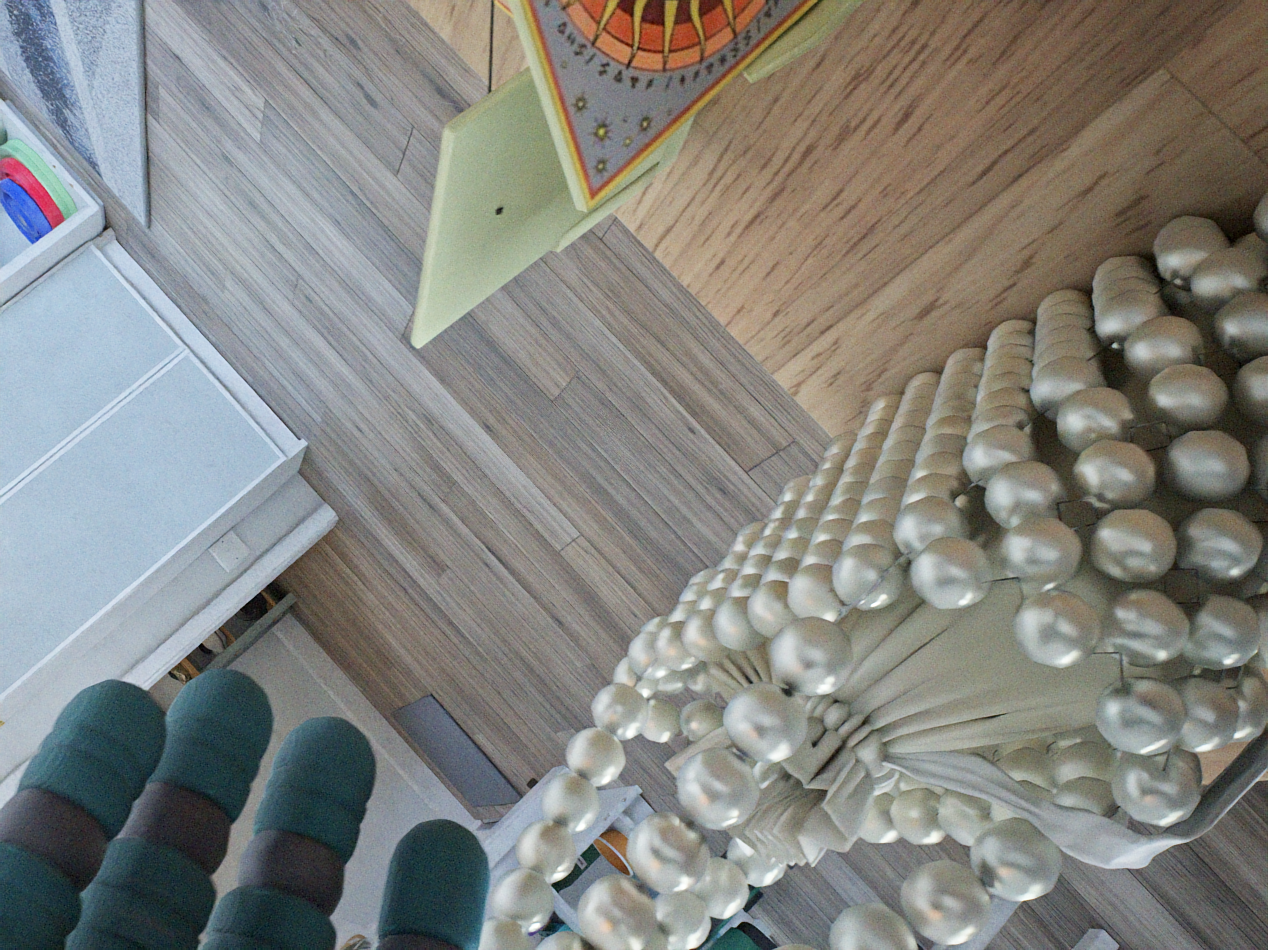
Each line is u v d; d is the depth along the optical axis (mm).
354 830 181
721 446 1987
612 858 3503
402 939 178
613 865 3497
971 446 237
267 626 5335
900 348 356
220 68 2465
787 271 371
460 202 286
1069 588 222
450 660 3976
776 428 1842
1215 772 372
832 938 231
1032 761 258
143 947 153
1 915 134
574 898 3654
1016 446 232
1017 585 229
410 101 2018
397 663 4531
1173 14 241
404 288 2481
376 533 3691
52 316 3619
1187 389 218
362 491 3532
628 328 1967
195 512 3529
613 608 2727
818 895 2908
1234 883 1723
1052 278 302
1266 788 1554
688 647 305
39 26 3034
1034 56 268
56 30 2965
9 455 3512
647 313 1901
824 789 277
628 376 2060
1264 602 213
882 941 225
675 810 3279
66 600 3436
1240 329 224
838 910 2875
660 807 3355
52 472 3514
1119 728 203
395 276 2476
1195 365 221
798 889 2980
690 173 376
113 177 3352
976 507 258
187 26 2455
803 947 231
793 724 231
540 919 295
